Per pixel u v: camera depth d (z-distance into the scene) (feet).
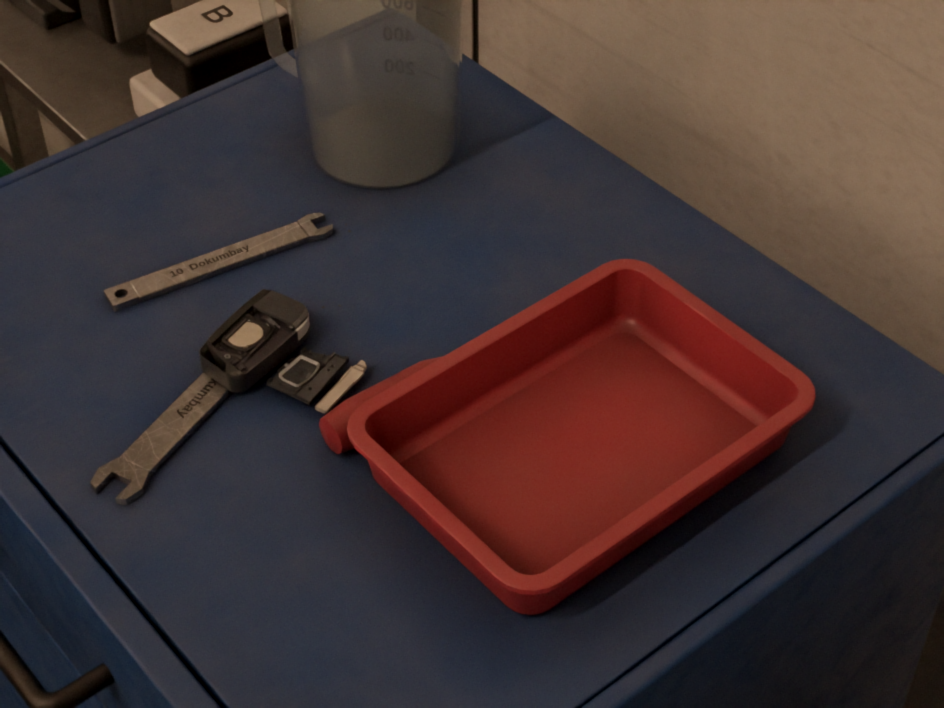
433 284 3.070
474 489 2.674
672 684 2.470
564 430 2.772
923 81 3.231
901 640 3.163
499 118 3.468
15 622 3.193
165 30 4.235
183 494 2.683
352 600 2.519
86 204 3.258
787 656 2.758
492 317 3.000
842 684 3.063
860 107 3.404
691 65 3.778
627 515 2.630
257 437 2.778
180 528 2.629
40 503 2.675
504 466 2.712
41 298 3.048
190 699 2.390
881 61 3.296
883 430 2.780
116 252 3.146
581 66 4.125
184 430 2.768
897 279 3.558
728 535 2.610
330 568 2.566
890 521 2.726
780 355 2.920
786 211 3.750
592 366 2.888
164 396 2.853
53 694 2.602
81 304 3.035
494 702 2.379
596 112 4.166
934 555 2.998
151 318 3.005
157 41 4.252
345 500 2.671
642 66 3.926
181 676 2.421
